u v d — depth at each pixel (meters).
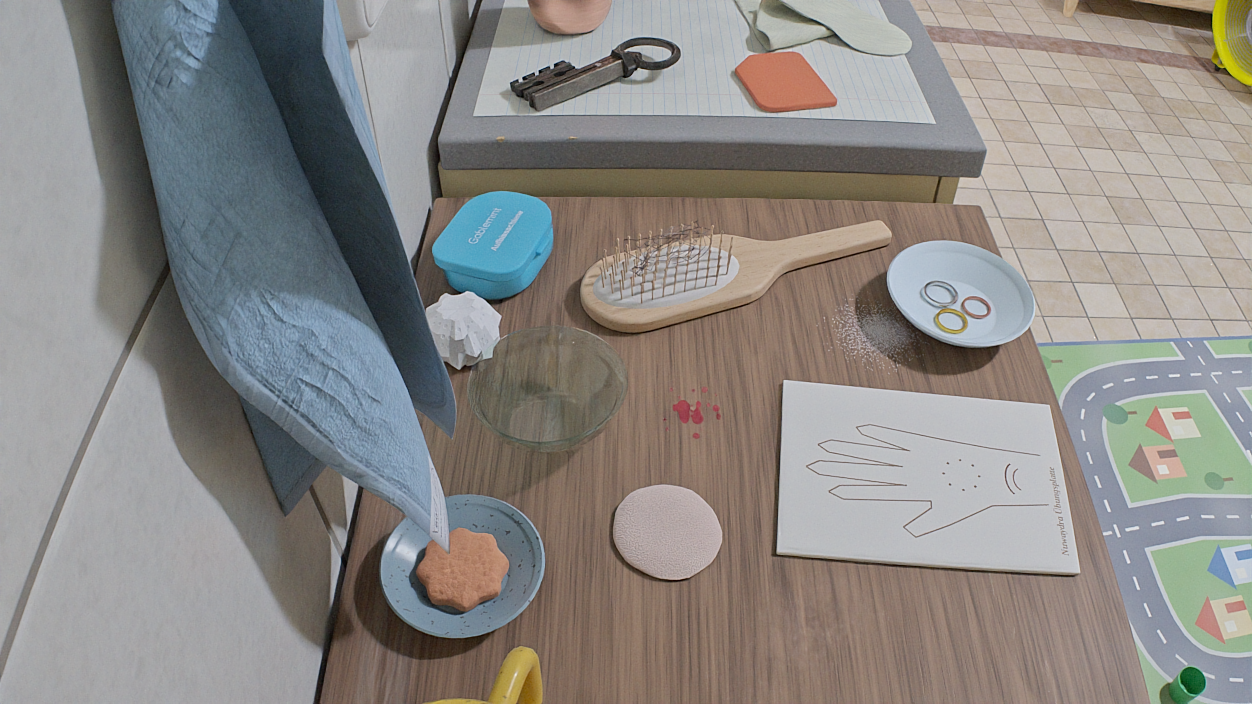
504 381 0.530
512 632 0.421
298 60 0.278
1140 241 1.884
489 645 0.416
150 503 0.261
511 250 0.565
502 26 0.750
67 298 0.215
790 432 0.499
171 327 0.277
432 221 0.632
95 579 0.225
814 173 0.658
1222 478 1.427
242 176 0.243
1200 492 1.409
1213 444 1.480
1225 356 1.632
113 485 0.239
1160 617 1.251
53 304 0.209
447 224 0.629
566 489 0.478
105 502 0.234
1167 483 1.426
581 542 0.456
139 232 0.254
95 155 0.226
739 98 0.665
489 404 0.518
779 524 0.458
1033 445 0.490
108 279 0.237
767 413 0.513
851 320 0.563
